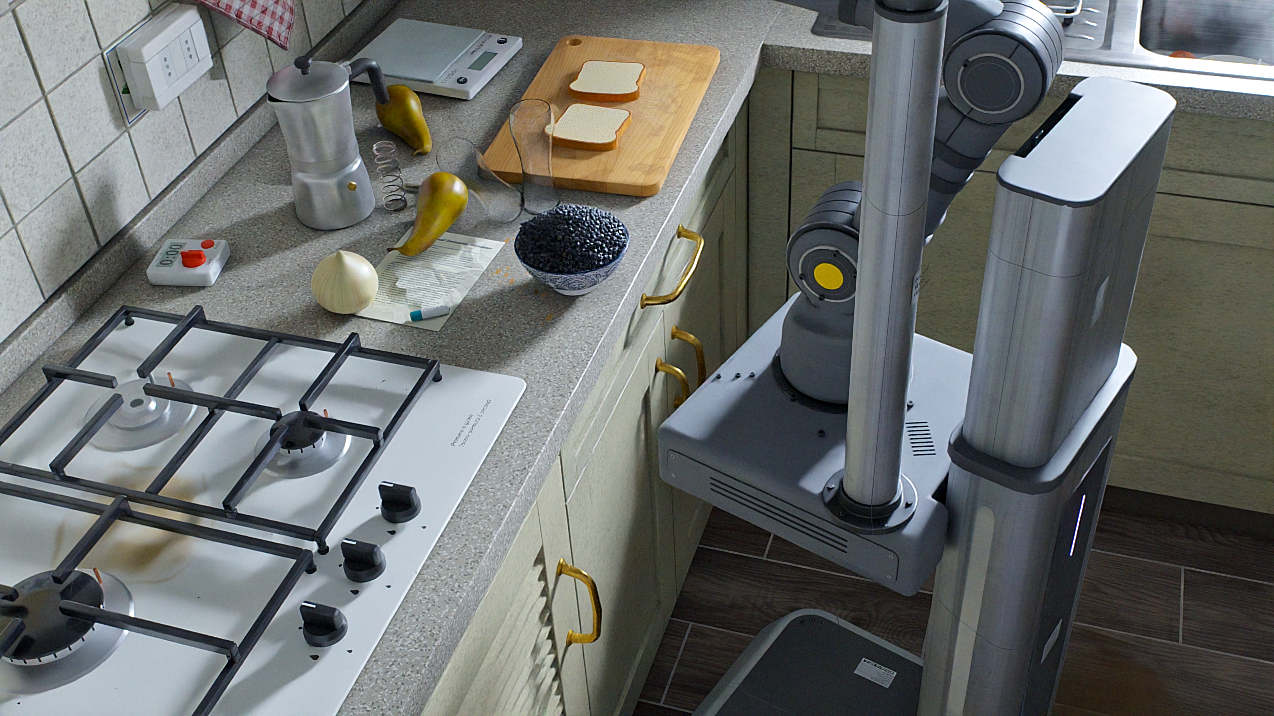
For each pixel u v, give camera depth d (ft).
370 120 6.187
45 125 4.836
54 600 3.933
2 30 4.573
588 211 5.019
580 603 5.525
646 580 6.642
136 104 5.259
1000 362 3.918
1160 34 7.417
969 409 4.118
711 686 7.305
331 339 4.967
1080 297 3.716
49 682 3.801
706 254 6.619
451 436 4.511
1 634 3.770
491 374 4.746
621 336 5.556
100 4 5.005
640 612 6.632
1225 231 6.553
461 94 6.254
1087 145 3.698
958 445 4.183
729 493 4.561
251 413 4.468
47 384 4.695
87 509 4.233
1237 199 6.432
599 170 5.655
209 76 5.707
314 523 4.235
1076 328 3.798
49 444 4.576
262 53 6.051
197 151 5.710
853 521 4.218
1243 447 7.335
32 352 4.923
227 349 4.924
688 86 6.166
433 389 4.699
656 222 5.447
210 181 5.788
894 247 3.593
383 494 4.188
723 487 4.562
